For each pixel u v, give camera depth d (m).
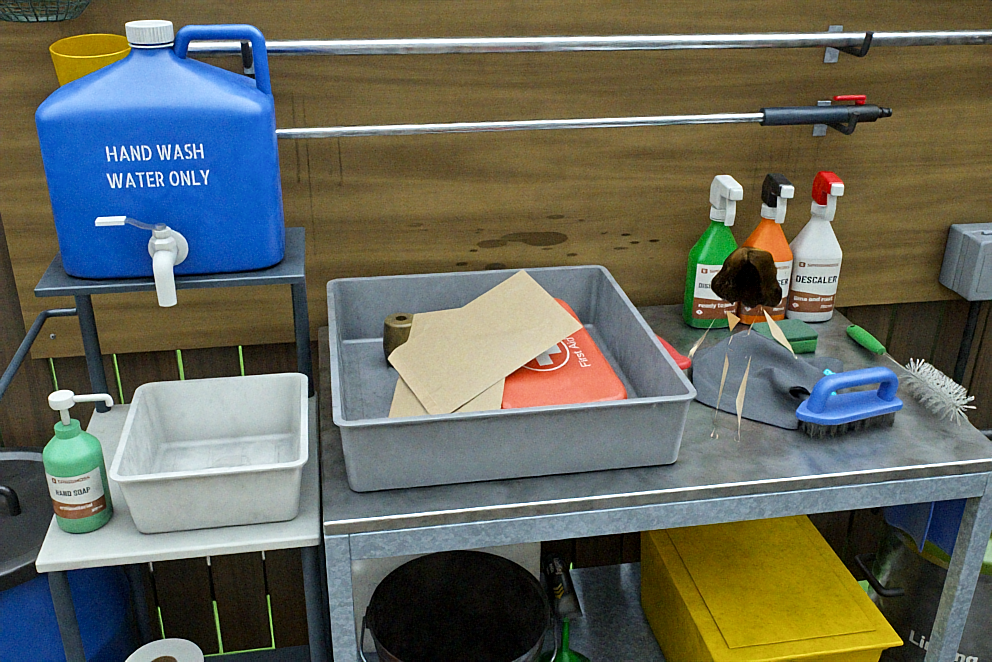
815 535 1.723
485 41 1.457
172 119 1.166
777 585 1.597
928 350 1.984
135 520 1.184
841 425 1.388
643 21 1.568
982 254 1.758
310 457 1.359
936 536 1.611
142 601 1.618
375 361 1.544
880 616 1.538
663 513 1.258
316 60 1.504
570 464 1.263
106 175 1.180
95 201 1.191
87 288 1.222
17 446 1.659
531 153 1.629
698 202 1.722
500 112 1.590
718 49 1.610
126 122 1.158
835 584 1.601
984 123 1.756
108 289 1.227
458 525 1.208
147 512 1.176
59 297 1.591
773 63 1.638
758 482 1.265
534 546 1.766
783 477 1.274
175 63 1.192
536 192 1.660
